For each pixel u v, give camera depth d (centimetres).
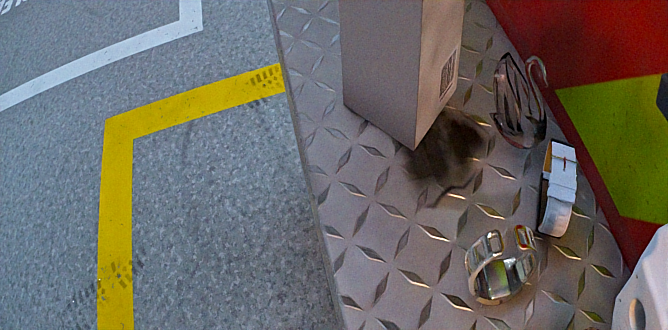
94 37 162.1
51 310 105.2
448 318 41.1
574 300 40.6
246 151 128.7
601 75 42.3
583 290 41.0
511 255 43.8
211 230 116.4
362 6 44.9
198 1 166.3
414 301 42.2
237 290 107.8
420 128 49.8
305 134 52.8
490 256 37.7
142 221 118.7
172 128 134.8
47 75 153.8
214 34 155.5
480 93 54.7
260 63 146.4
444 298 42.1
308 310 104.6
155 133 134.3
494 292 40.9
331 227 46.6
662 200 35.5
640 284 18.9
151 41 156.7
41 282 109.5
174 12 164.3
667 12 30.9
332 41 60.5
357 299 42.6
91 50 158.1
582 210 45.6
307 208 118.4
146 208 120.7
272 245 113.5
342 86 56.3
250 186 122.7
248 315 104.5
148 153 130.5
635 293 19.3
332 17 63.1
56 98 146.6
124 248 114.5
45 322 103.4
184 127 134.7
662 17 31.7
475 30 60.6
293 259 111.4
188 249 113.9
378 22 44.6
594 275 41.7
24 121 142.3
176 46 154.0
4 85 154.6
